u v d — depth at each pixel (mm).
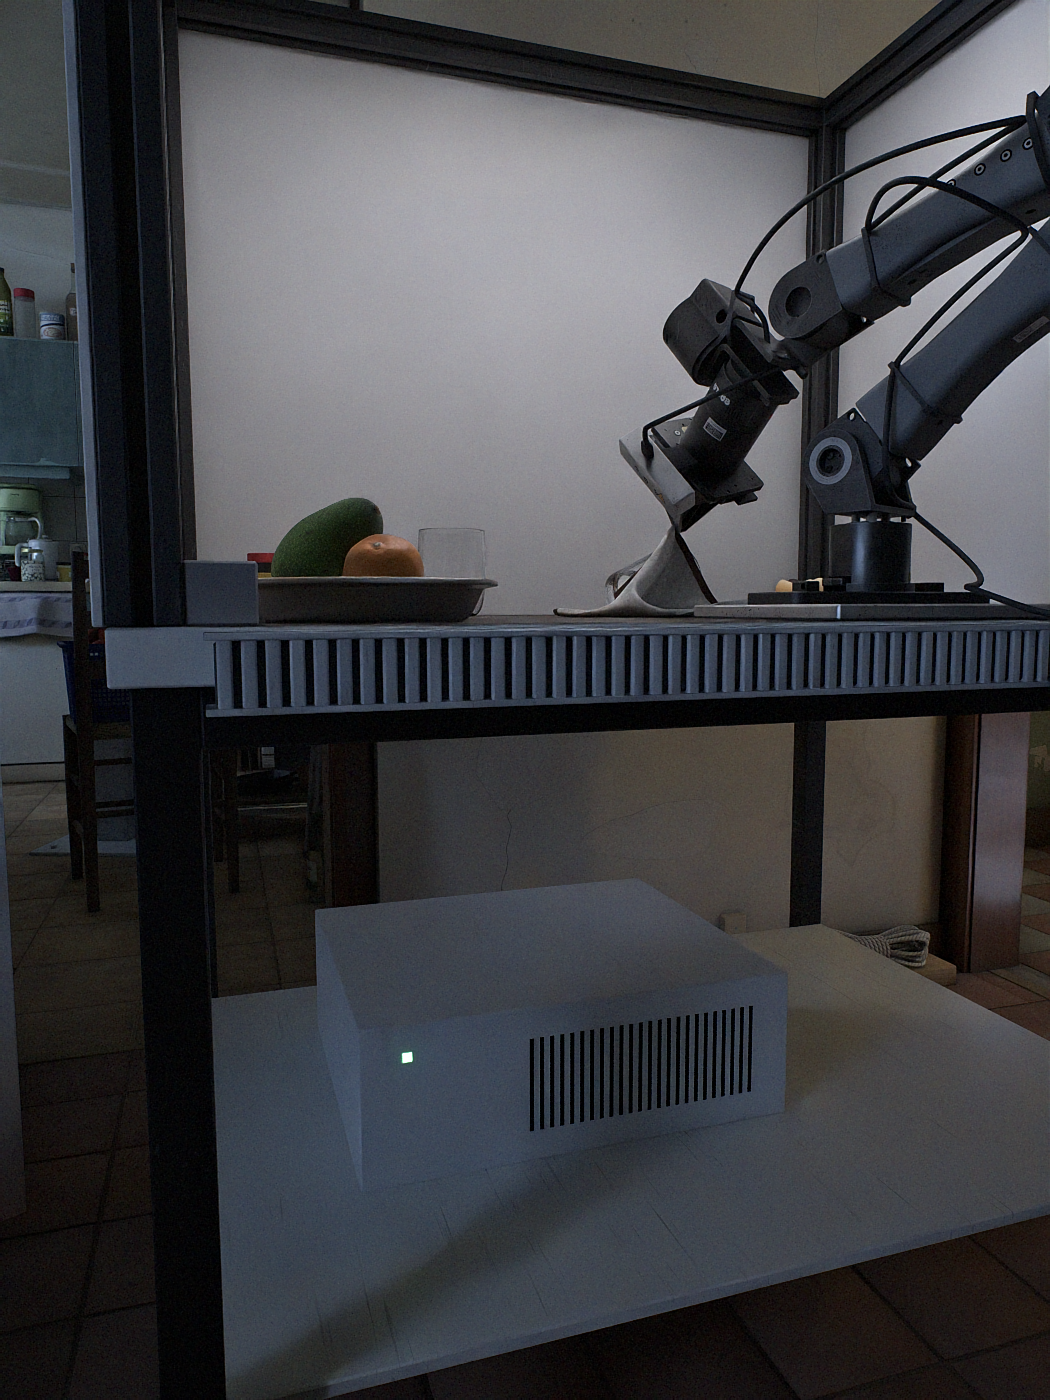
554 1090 893
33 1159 1302
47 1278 1070
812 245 1479
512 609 1399
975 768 1915
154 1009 545
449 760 1647
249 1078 1052
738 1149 911
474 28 1545
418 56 1255
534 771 1695
